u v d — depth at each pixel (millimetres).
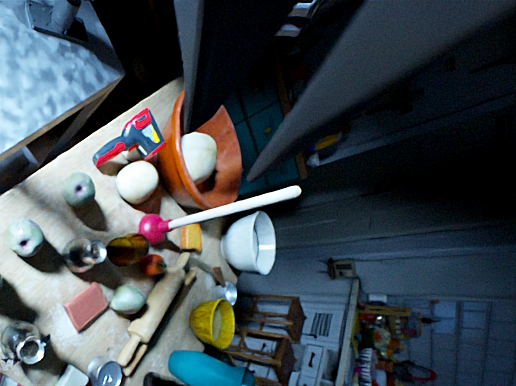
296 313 1721
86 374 463
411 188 1666
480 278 1247
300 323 1773
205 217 436
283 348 1564
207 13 58
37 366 407
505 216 1149
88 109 767
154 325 486
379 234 1523
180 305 636
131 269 536
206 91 79
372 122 1149
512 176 1293
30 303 402
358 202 1866
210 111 88
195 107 84
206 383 503
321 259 1716
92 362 466
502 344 1332
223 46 67
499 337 1322
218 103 85
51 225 427
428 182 1609
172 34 1325
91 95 576
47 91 508
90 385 468
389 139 1141
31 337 306
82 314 439
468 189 1398
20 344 303
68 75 539
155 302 512
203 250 705
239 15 61
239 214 2757
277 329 2013
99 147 492
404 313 1493
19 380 389
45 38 508
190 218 462
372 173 1866
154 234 531
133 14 1478
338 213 1903
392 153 1726
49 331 421
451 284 1345
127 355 468
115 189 514
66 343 439
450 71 917
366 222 1660
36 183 412
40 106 498
